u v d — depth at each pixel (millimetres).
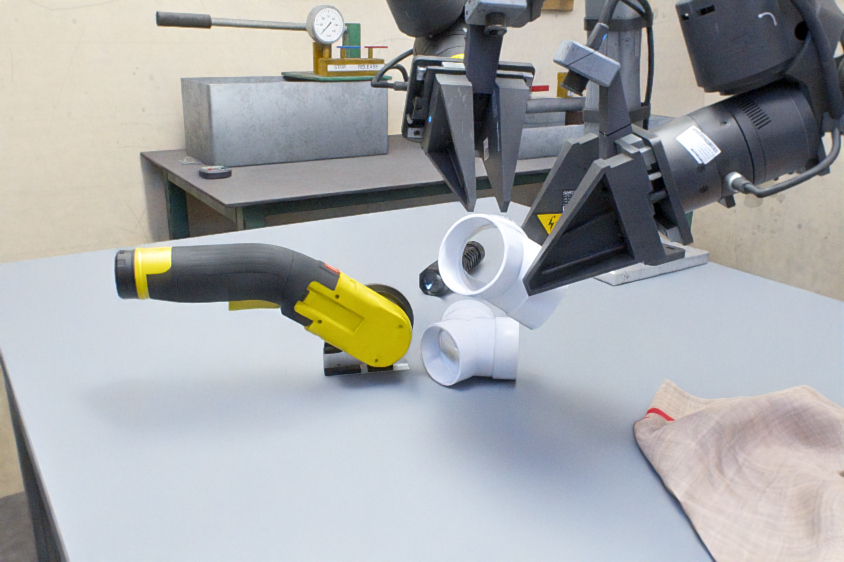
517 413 606
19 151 1590
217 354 703
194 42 1720
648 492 506
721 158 470
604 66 465
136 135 1710
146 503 484
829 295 2473
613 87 474
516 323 645
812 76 458
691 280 939
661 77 2600
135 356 695
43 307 809
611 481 517
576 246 480
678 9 471
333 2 1875
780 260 2601
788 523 462
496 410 610
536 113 2193
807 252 2513
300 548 445
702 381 668
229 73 1784
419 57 579
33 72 1562
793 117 463
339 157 1675
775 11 447
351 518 473
